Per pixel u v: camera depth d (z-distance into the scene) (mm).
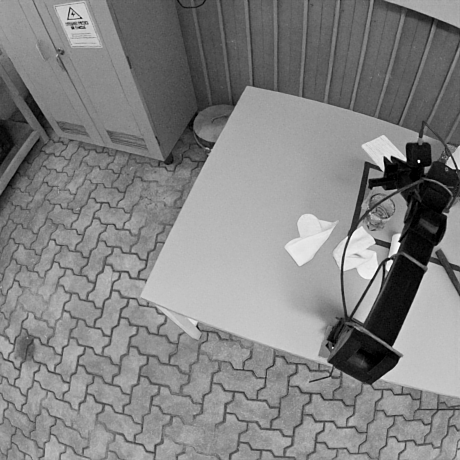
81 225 1984
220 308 952
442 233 515
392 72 1398
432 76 1298
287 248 994
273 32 1478
